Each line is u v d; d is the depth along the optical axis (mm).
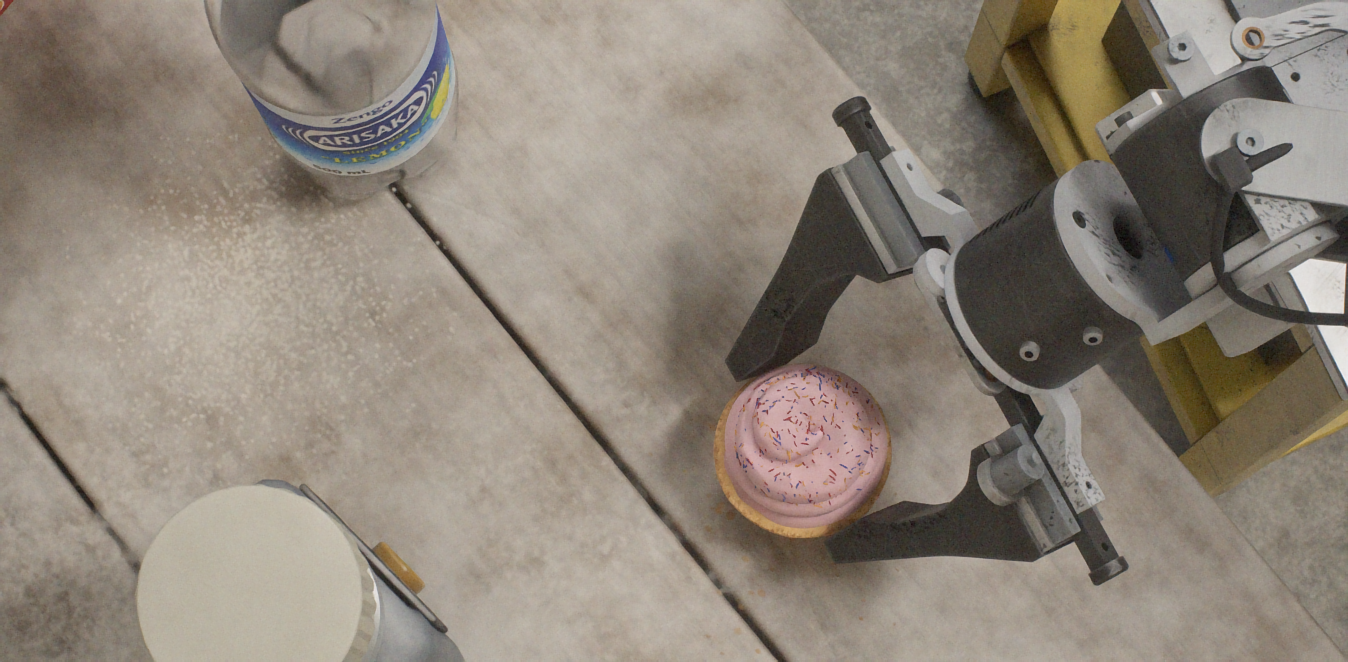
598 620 897
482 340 918
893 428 910
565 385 915
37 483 909
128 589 901
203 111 937
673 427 911
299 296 922
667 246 924
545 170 931
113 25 944
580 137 933
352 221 927
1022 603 897
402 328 919
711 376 915
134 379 916
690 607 898
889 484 906
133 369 917
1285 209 717
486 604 899
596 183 929
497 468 908
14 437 912
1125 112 745
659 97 936
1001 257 782
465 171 931
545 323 919
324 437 911
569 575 900
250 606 707
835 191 832
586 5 943
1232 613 895
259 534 712
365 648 729
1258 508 1767
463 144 933
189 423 913
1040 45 1679
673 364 916
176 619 707
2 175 932
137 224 928
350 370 916
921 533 836
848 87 936
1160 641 894
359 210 928
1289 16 736
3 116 937
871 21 1842
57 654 896
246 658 705
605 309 920
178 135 935
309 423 912
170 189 931
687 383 914
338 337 919
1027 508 808
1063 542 811
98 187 931
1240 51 734
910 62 1835
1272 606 896
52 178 932
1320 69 1327
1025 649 893
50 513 906
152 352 918
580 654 895
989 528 818
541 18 943
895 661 893
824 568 900
